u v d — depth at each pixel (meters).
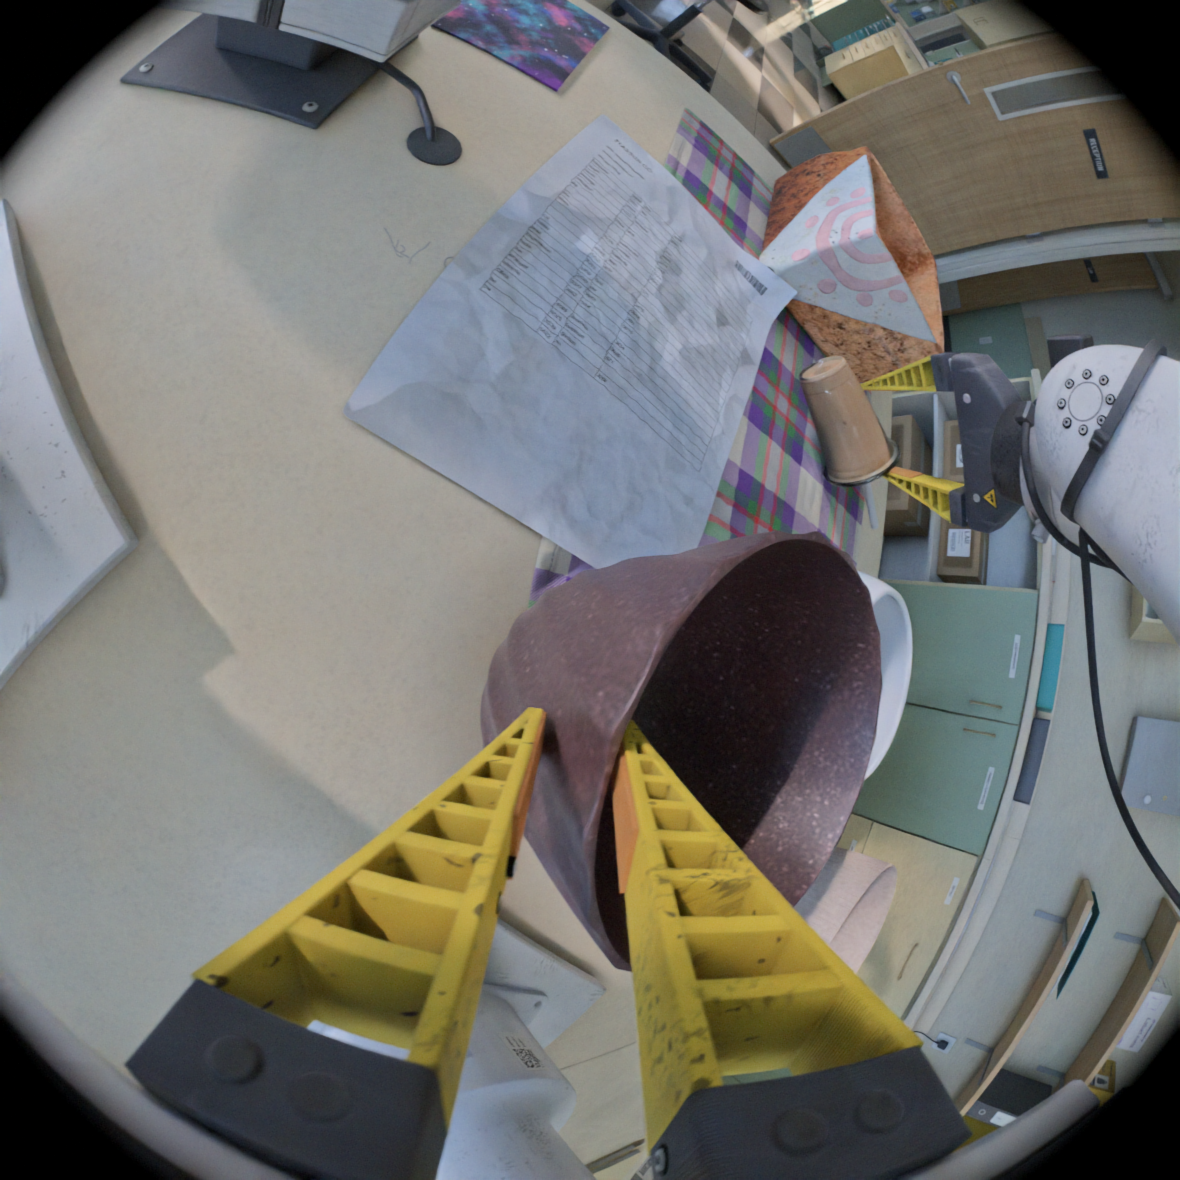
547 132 0.209
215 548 0.150
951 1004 1.043
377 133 0.156
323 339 0.165
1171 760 0.697
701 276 0.286
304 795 0.174
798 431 0.359
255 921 0.157
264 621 0.164
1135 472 0.079
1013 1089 0.590
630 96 0.241
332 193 0.153
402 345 0.184
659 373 0.269
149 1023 0.110
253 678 0.162
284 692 0.170
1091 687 0.138
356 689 0.187
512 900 0.238
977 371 0.194
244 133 0.118
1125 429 0.081
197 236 0.122
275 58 0.105
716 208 0.294
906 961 0.968
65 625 0.112
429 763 0.208
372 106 0.150
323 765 0.180
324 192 0.151
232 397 0.147
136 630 0.132
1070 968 0.664
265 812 0.164
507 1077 0.140
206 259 0.128
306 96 0.126
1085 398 0.096
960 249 1.705
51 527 0.098
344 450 0.177
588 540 0.248
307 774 0.175
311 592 0.175
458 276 0.194
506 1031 0.175
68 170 0.067
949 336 2.960
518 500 0.224
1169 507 0.067
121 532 0.117
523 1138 0.117
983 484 0.224
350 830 0.186
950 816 1.075
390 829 0.057
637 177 0.249
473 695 0.219
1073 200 0.936
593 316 0.239
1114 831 0.838
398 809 0.200
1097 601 1.108
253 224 0.136
